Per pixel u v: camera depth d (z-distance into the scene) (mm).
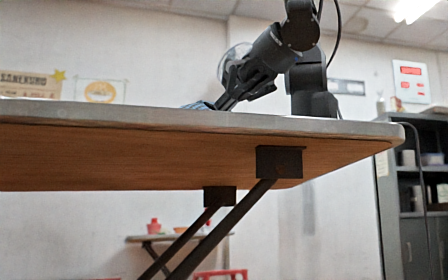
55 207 3801
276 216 4397
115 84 4267
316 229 4682
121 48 4383
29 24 4108
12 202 3689
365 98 5381
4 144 636
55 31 4182
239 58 4697
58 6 4253
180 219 4174
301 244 4574
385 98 5500
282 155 774
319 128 714
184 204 4224
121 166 832
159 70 4474
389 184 3512
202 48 4720
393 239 3412
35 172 831
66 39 4201
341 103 5226
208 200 1118
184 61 4603
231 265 4103
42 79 4025
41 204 3766
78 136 623
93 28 4328
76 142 652
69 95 4081
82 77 4165
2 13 4043
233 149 762
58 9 4246
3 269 3546
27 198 3738
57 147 671
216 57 4756
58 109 563
